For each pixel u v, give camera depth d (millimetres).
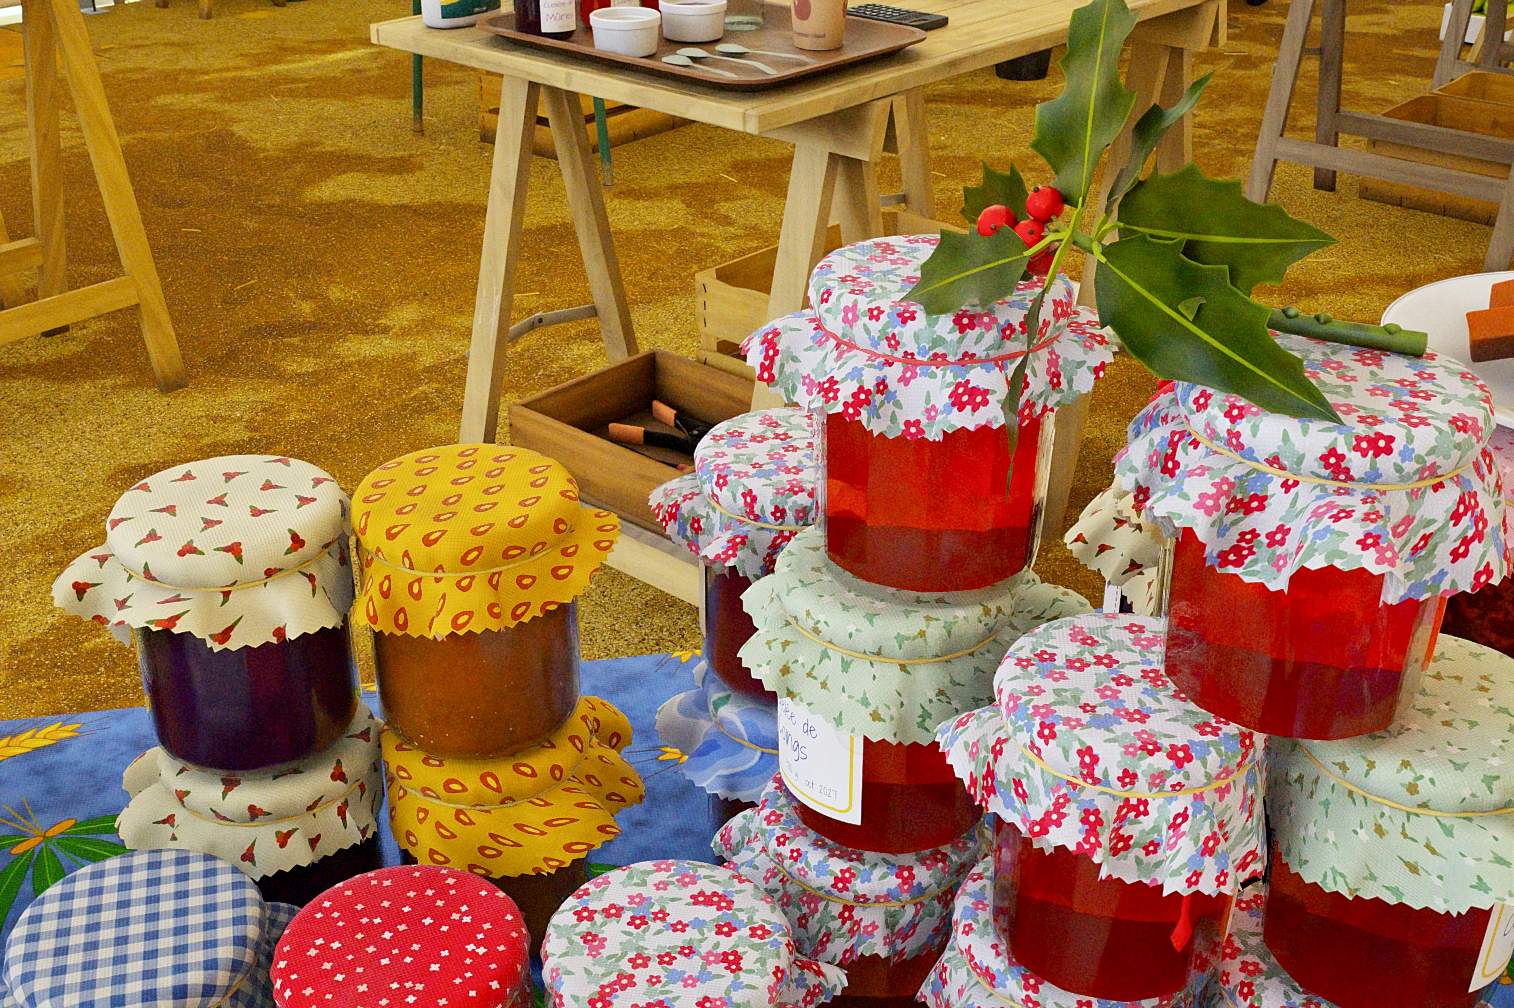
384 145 4323
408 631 522
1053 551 2451
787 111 1673
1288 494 380
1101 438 2791
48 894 499
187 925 487
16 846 655
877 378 439
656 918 491
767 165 4179
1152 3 2137
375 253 3587
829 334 455
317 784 551
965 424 432
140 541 508
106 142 2822
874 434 442
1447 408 384
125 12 5770
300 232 3708
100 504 2567
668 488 571
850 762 494
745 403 2217
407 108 4650
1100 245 418
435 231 3717
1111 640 461
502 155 2131
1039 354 447
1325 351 413
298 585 514
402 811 566
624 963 474
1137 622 469
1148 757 416
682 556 2005
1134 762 416
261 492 536
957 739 445
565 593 532
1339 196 3977
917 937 520
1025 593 508
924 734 479
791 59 1828
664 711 619
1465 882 408
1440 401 387
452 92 4809
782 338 460
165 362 2929
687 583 2012
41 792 685
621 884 504
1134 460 406
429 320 3246
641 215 3824
